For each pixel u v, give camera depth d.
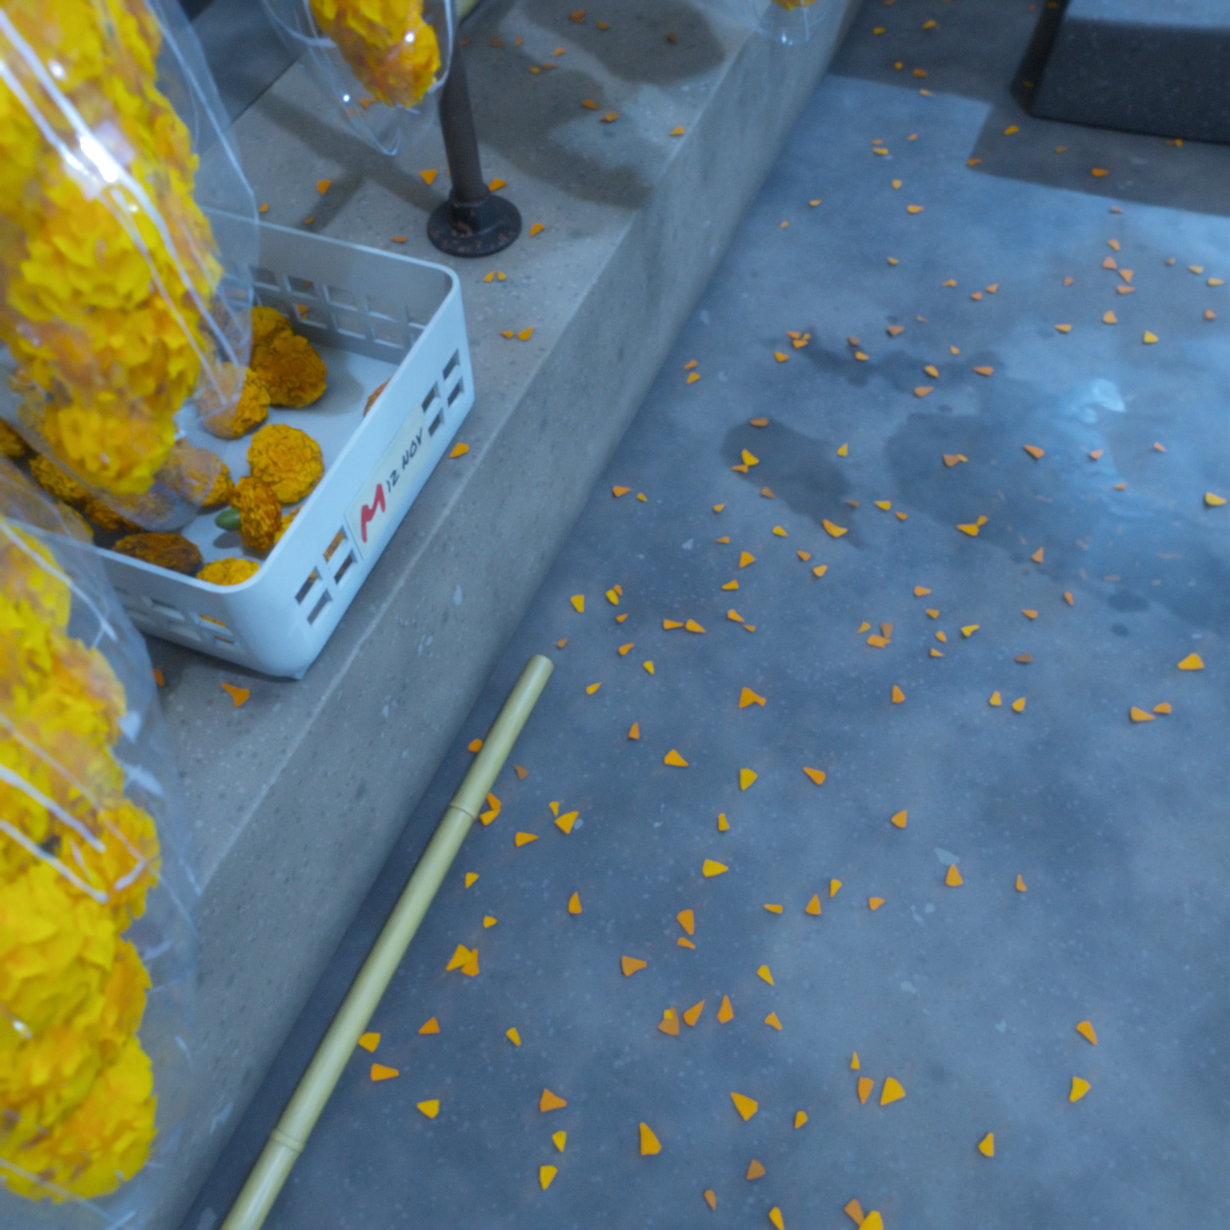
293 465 0.703
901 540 1.006
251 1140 0.736
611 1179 0.717
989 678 0.922
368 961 0.779
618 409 1.037
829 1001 0.777
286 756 0.632
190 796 0.619
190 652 0.673
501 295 0.852
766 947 0.799
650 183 0.926
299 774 0.652
